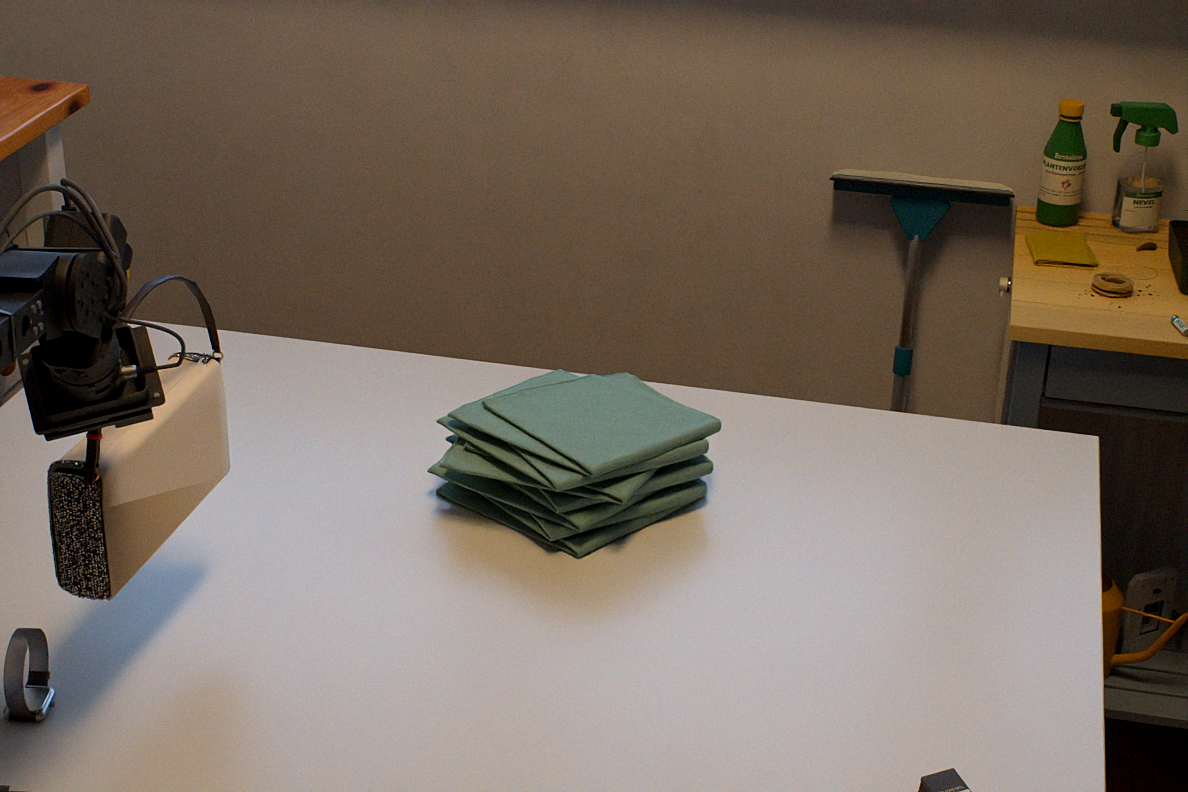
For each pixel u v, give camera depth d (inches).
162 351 94.50
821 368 114.77
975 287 110.51
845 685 70.37
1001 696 70.01
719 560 78.08
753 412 90.22
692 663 71.39
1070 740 67.71
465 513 80.96
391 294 118.72
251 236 119.01
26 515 79.84
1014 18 103.40
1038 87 104.74
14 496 81.23
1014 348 104.01
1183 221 99.91
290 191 117.09
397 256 117.48
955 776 63.42
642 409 82.70
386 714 68.01
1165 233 103.93
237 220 118.73
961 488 84.09
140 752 65.67
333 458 85.03
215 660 70.73
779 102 108.18
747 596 75.68
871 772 65.76
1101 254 100.65
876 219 109.98
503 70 110.81
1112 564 110.87
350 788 64.22
